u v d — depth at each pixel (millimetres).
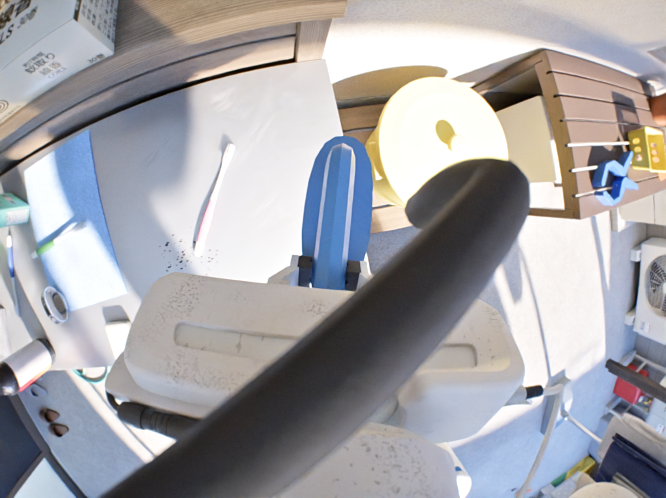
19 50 75
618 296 1681
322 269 193
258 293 153
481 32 475
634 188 568
